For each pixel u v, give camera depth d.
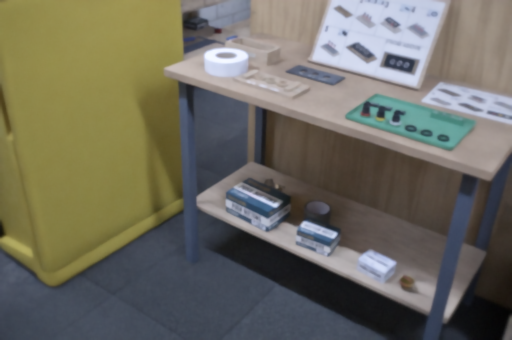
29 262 2.367
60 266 2.317
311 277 2.454
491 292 2.338
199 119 3.783
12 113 1.954
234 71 2.018
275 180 2.590
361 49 2.081
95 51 2.124
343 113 1.784
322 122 1.753
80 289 2.341
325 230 2.153
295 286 2.401
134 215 2.572
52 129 2.080
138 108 2.387
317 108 1.811
